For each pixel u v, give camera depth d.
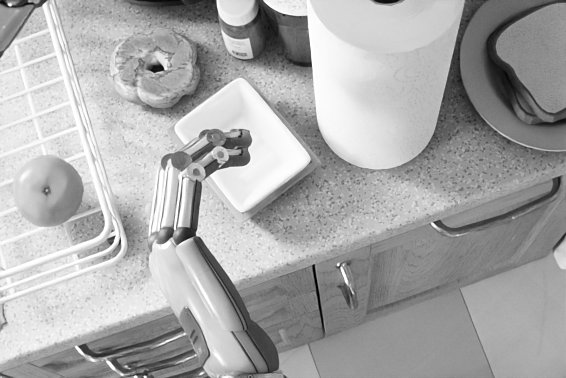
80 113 0.895
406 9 0.728
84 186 0.999
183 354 1.208
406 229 0.993
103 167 0.978
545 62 0.976
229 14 0.932
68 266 0.900
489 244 1.442
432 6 0.728
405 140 0.914
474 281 1.733
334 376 1.827
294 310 1.390
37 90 1.034
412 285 1.544
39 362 1.159
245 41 0.978
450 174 0.980
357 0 0.733
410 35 0.722
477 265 1.584
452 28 0.730
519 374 1.806
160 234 0.704
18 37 1.054
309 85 1.016
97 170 0.878
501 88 0.998
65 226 0.966
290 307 1.363
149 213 0.783
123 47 1.010
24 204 0.927
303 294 1.305
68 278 0.947
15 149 0.991
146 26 1.047
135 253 0.976
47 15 0.924
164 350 1.360
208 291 0.677
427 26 0.723
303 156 0.944
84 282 0.970
